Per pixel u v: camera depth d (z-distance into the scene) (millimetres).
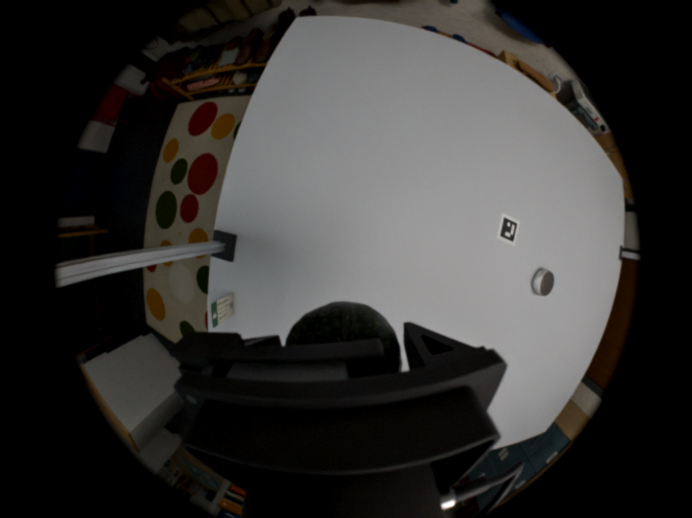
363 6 482
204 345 66
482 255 383
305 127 374
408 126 362
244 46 647
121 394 638
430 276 396
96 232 1084
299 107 368
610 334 564
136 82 835
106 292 1360
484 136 350
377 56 340
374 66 345
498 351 407
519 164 351
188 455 1701
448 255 388
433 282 397
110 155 1155
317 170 384
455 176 368
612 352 474
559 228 358
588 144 303
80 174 1239
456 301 398
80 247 866
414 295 402
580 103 319
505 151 350
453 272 392
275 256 409
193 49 662
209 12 243
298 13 549
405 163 372
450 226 381
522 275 381
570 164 329
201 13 221
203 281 1204
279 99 368
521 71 413
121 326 1389
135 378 858
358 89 356
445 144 361
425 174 372
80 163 1220
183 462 1826
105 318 1429
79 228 929
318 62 350
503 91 325
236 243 411
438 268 393
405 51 332
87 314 960
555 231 361
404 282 400
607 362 490
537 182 351
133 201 1186
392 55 337
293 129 376
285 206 396
